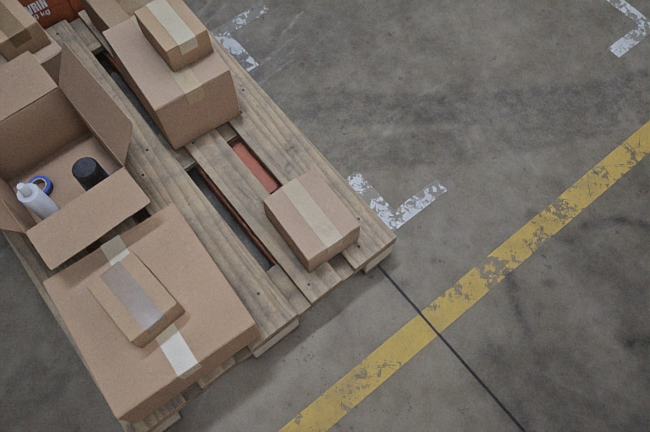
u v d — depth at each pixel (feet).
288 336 4.781
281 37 6.106
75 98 4.303
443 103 5.779
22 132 4.509
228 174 4.877
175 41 4.309
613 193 5.380
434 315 4.870
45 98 4.417
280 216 4.364
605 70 5.981
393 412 4.541
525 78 5.923
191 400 4.218
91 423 4.477
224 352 4.001
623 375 4.684
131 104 5.162
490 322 4.853
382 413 4.537
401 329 4.817
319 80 5.878
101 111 4.095
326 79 5.884
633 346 4.783
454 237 5.173
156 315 3.635
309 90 5.824
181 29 4.355
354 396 4.587
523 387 4.634
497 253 5.112
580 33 6.184
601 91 5.868
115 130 4.049
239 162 4.927
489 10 6.303
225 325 3.879
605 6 6.351
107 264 4.048
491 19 6.249
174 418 4.308
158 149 4.971
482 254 5.108
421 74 5.927
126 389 3.697
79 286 3.979
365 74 5.917
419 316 4.865
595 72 5.968
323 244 4.273
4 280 4.950
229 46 6.044
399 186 5.381
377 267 5.044
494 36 6.150
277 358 4.705
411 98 5.800
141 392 3.691
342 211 4.389
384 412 4.540
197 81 4.475
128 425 4.034
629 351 4.766
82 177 4.100
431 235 5.178
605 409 4.571
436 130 5.644
